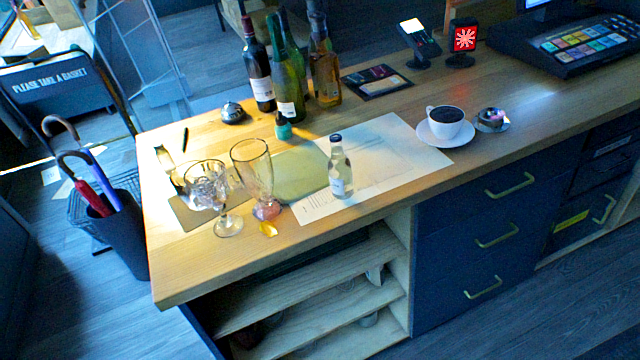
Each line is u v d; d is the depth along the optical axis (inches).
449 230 43.96
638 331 58.66
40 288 79.84
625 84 44.87
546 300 64.28
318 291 42.44
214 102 130.91
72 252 86.48
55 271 82.84
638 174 59.89
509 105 44.67
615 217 66.28
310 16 42.44
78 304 75.59
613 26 50.38
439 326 63.28
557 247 63.91
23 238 81.42
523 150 39.11
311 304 51.61
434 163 38.65
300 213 35.76
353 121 46.18
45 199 102.47
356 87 52.08
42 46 128.47
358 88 51.81
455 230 44.52
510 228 49.99
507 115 43.24
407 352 60.78
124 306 73.90
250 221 35.83
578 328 60.24
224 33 182.18
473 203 42.71
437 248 45.23
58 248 87.99
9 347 65.15
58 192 103.96
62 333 71.16
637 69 46.93
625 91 43.83
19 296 72.46
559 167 45.94
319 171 39.68
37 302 77.24
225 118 48.85
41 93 73.33
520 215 49.02
